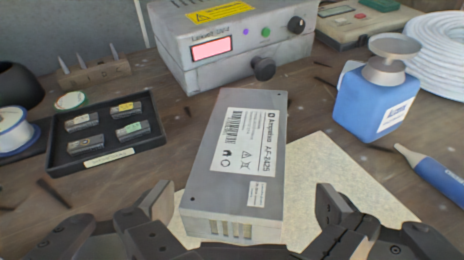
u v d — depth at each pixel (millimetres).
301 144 291
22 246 229
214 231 226
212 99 364
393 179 258
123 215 111
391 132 302
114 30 499
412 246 96
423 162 249
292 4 358
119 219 109
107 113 344
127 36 515
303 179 259
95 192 265
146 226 94
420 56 335
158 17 356
